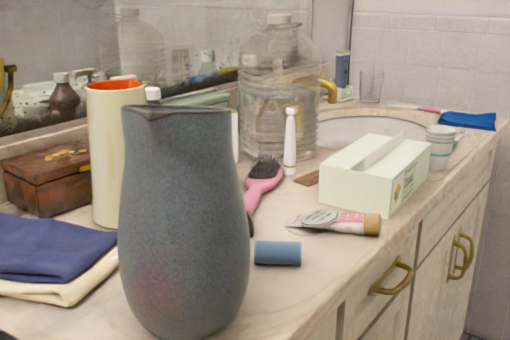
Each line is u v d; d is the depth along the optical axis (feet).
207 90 3.705
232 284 1.628
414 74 5.401
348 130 4.881
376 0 5.451
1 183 2.714
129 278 1.604
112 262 2.103
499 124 4.534
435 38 5.163
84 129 3.067
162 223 1.493
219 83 4.056
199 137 1.451
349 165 2.676
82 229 2.338
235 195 1.599
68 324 1.793
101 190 2.442
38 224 2.367
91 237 2.272
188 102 3.438
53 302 1.878
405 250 2.990
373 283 2.607
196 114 1.424
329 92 4.304
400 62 5.456
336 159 2.767
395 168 2.631
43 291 1.876
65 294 1.856
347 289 2.085
